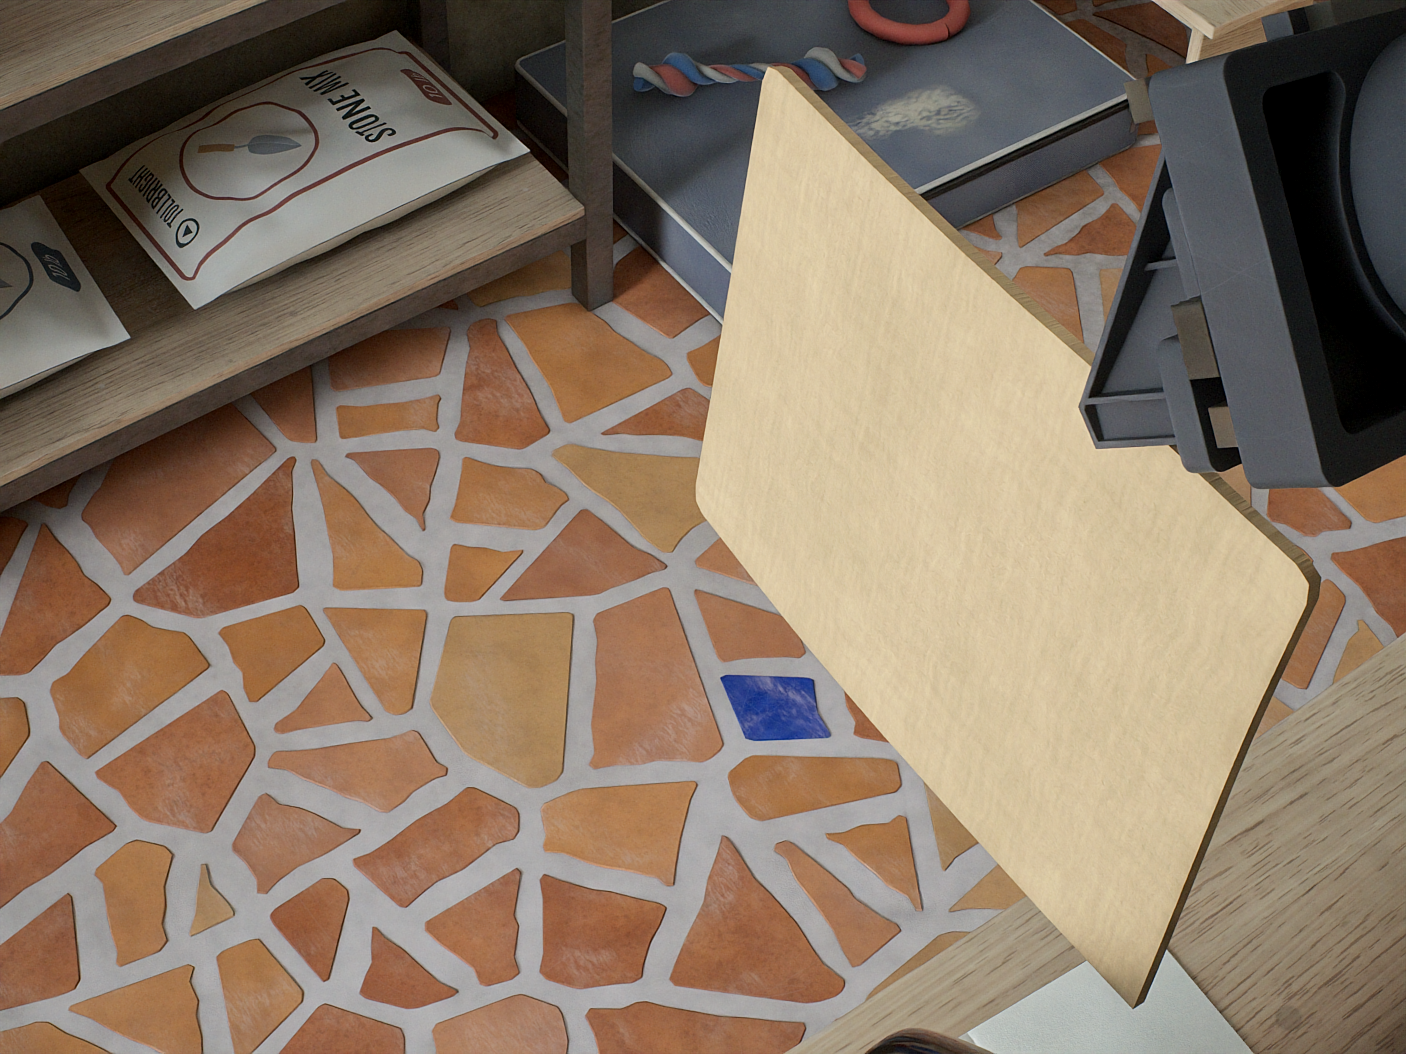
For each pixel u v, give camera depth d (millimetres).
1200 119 335
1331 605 1954
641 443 2070
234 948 1696
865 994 1686
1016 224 2292
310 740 1834
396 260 2024
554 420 2087
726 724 1857
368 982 1681
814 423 563
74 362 1884
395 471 2038
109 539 1975
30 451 1856
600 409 2098
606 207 2096
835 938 1719
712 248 2126
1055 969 687
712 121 2258
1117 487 456
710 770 1825
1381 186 336
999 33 2377
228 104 2045
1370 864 715
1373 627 1939
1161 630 459
